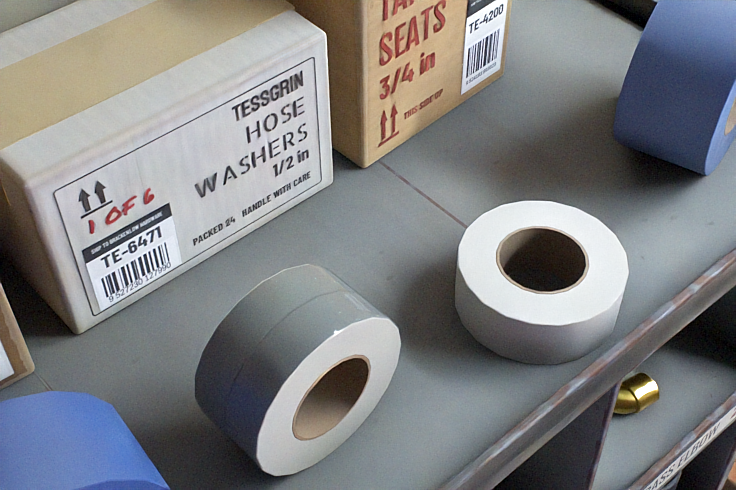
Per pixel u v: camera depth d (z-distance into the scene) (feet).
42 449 1.157
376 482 1.481
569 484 1.986
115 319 1.680
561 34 2.187
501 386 1.591
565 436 1.907
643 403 2.325
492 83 2.081
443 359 1.625
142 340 1.651
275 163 1.739
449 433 1.535
